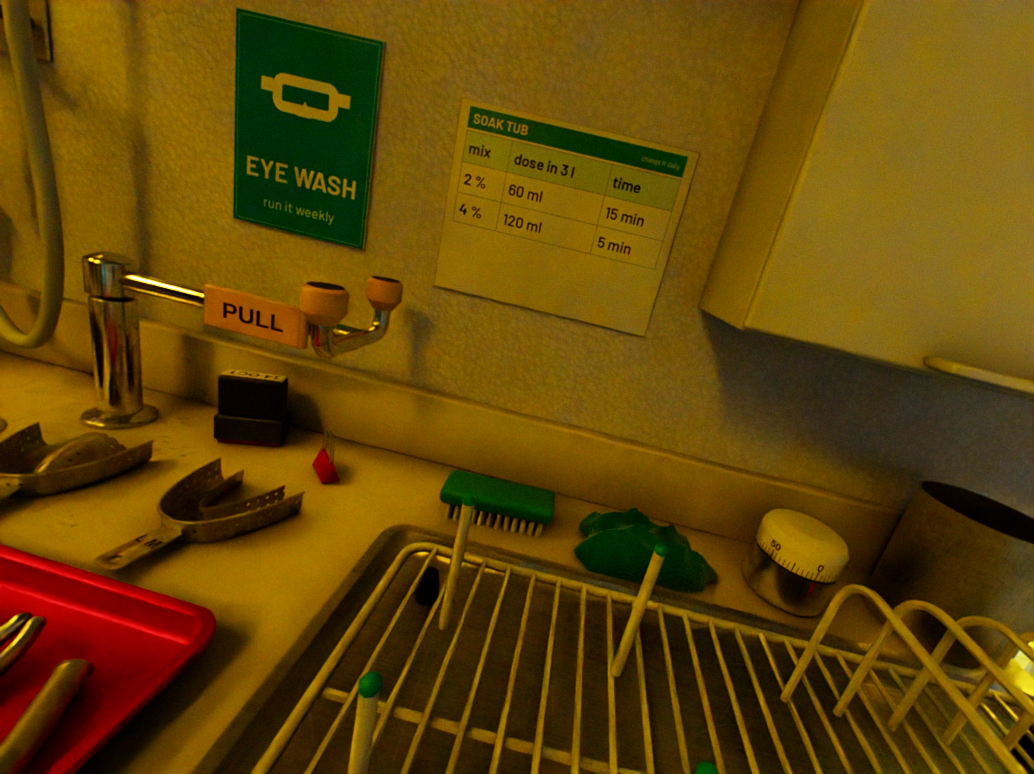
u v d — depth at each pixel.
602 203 0.351
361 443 0.421
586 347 0.389
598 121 0.338
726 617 0.290
